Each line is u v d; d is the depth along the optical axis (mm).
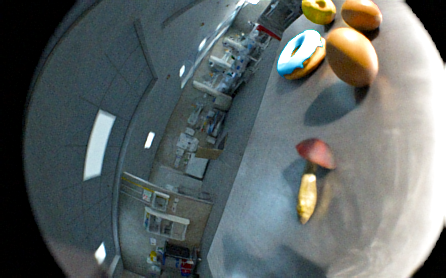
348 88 82
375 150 52
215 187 3204
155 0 575
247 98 3647
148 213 2066
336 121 90
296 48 152
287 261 73
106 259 884
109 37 451
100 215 1203
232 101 5858
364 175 55
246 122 2913
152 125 3275
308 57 114
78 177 696
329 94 104
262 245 108
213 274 152
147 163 3925
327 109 103
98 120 1029
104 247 1012
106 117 1210
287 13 1420
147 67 1775
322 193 81
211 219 2598
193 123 5390
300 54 118
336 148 84
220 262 155
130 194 2100
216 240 203
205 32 3198
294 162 123
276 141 166
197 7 1549
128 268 1557
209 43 5114
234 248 145
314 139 79
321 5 74
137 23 716
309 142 79
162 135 4900
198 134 5532
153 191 2310
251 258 109
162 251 2106
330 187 77
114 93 1198
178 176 4693
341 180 71
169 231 2402
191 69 4935
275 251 90
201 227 2740
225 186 2597
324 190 81
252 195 167
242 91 4721
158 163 4802
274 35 2105
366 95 63
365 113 64
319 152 70
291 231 89
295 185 110
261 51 4823
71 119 480
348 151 73
